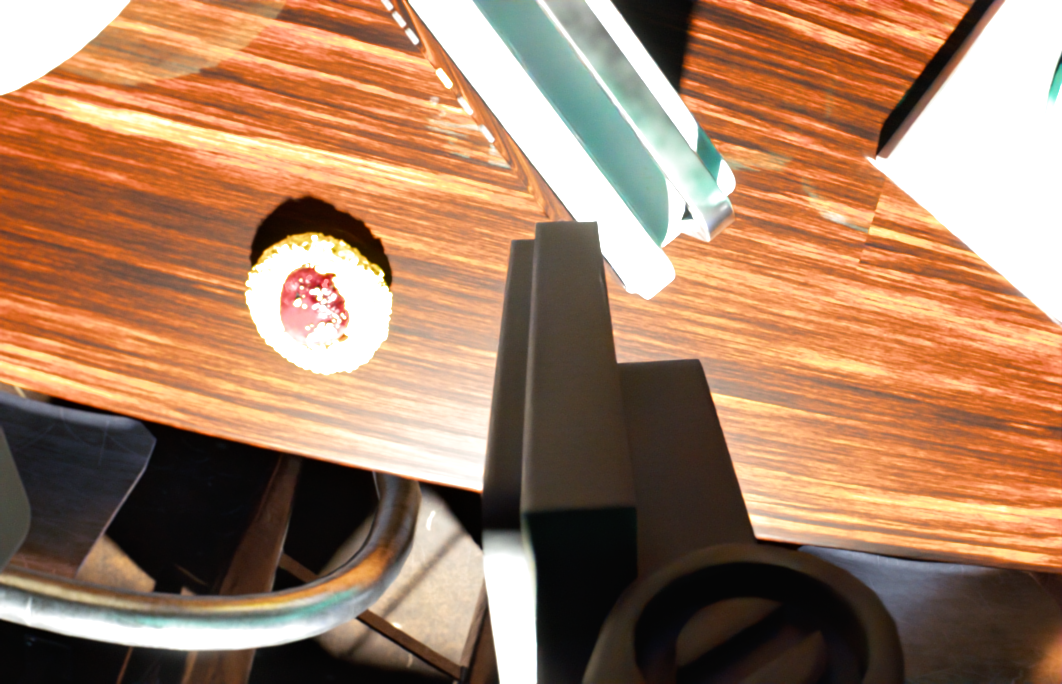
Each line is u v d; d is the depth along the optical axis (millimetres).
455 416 404
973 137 406
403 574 1389
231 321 374
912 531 468
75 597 328
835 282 425
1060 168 408
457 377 400
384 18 359
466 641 1178
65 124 340
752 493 443
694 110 394
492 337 399
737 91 395
